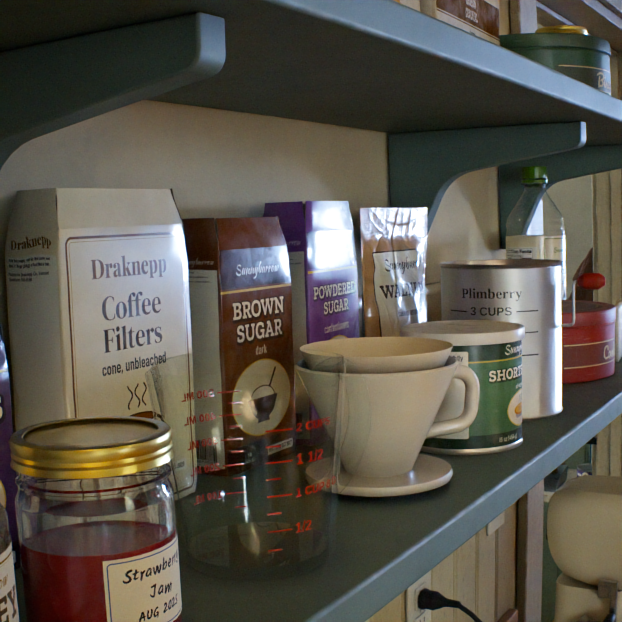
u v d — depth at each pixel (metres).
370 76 0.655
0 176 0.625
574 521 1.202
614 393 1.011
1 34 0.459
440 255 1.247
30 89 0.489
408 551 0.555
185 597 0.492
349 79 0.667
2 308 0.629
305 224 0.809
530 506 1.537
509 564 1.520
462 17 0.909
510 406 0.783
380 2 0.509
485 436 0.774
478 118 0.953
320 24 0.473
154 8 0.423
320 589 0.499
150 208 0.645
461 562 1.333
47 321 0.576
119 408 0.616
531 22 1.502
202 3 0.417
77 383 0.583
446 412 0.776
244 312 0.738
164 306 0.654
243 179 0.866
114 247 0.609
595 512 1.187
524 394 0.891
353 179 1.041
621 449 2.531
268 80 0.660
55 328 0.574
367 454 0.665
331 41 0.521
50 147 0.663
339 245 0.859
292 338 0.795
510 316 0.884
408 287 0.993
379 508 0.639
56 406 0.579
